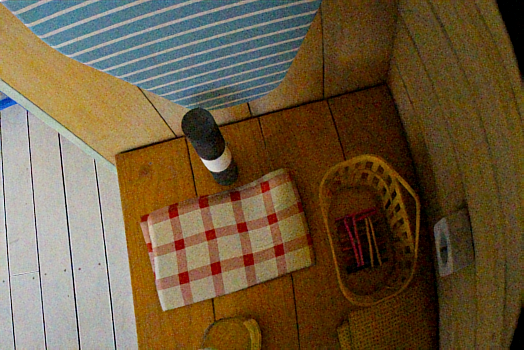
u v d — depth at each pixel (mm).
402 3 395
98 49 461
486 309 264
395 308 511
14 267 1895
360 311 541
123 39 447
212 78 524
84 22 418
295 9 396
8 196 1992
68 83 591
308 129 655
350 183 587
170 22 423
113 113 676
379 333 515
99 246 1745
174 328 688
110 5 397
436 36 323
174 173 750
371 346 517
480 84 239
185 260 700
